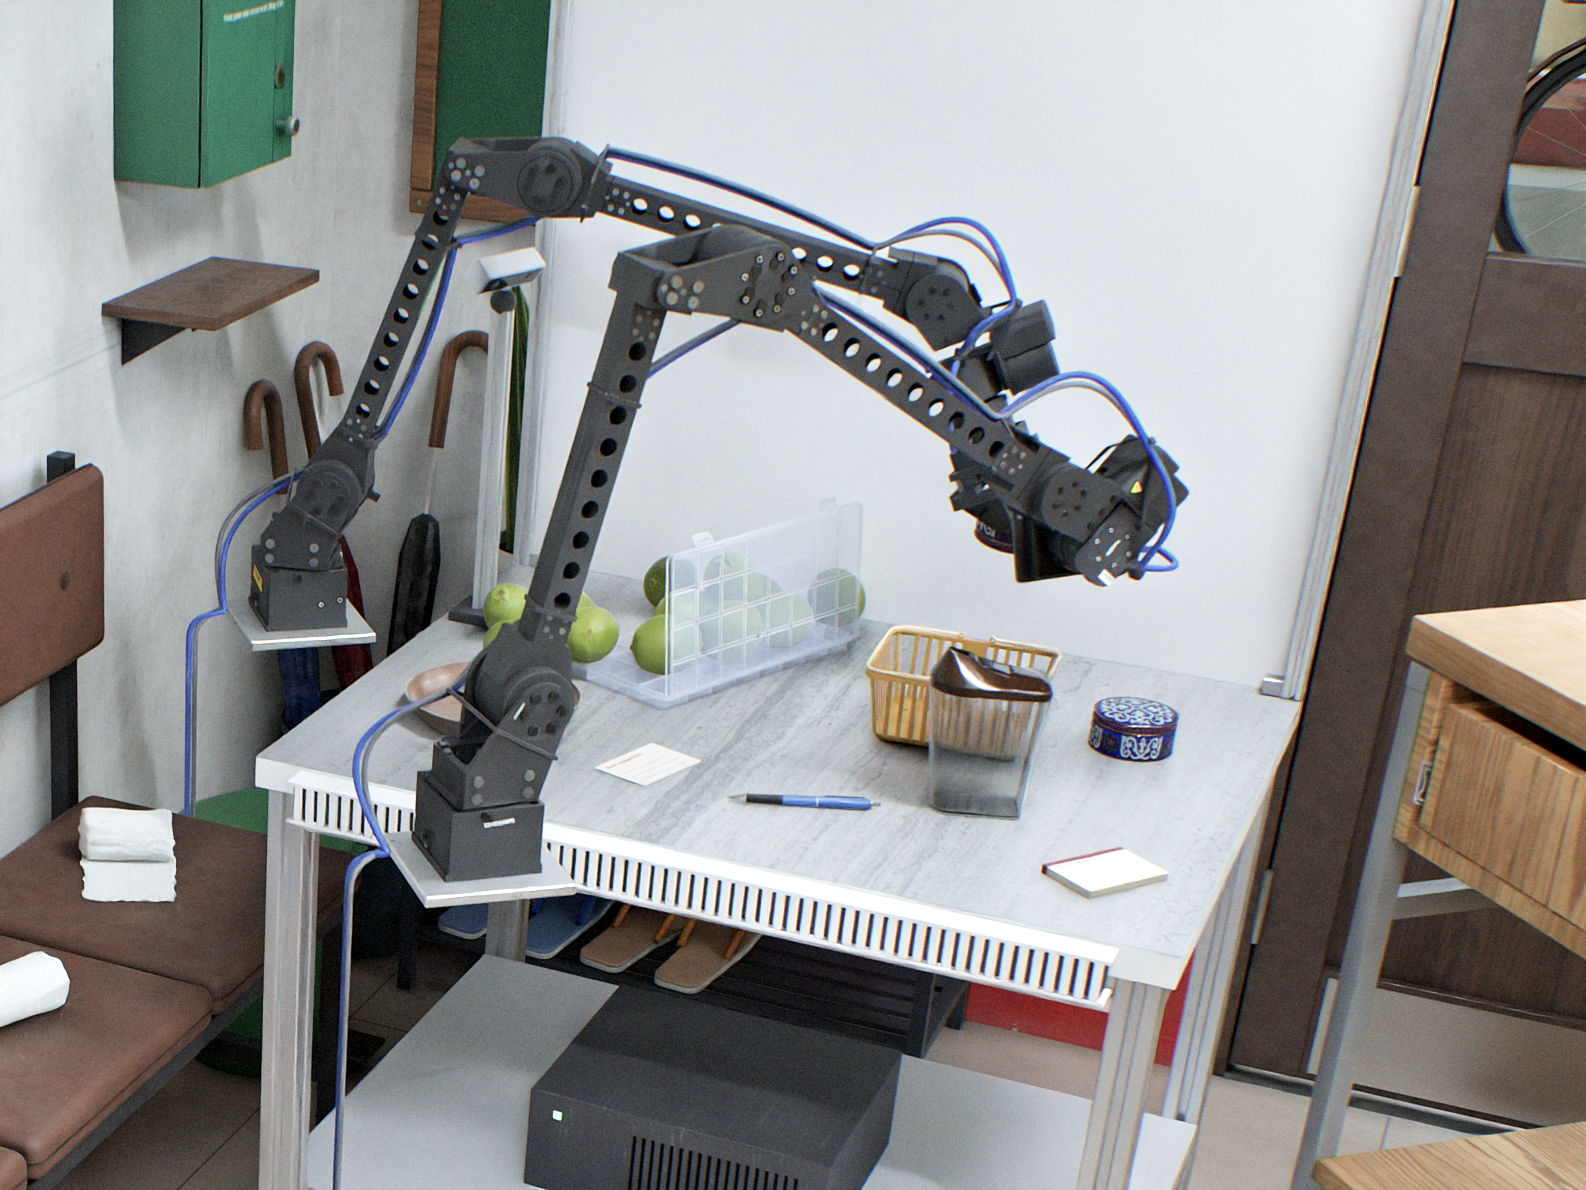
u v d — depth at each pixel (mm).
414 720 2716
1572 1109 3354
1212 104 2609
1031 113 2691
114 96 3055
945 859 2431
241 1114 3446
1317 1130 2449
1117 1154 2371
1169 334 2713
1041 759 2637
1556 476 3088
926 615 2951
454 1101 3019
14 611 2952
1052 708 2756
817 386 2907
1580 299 2993
